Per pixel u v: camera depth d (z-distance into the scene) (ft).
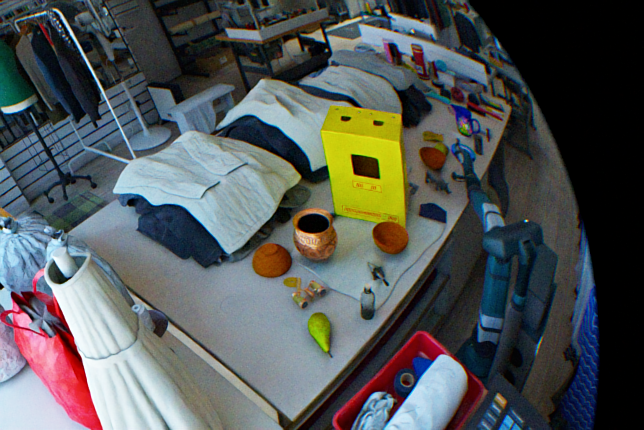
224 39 10.698
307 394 3.219
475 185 3.053
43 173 13.132
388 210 3.631
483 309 2.881
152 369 2.655
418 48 4.603
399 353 2.277
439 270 4.838
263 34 9.430
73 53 9.732
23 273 4.885
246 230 4.261
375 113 3.364
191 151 5.037
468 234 4.547
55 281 2.608
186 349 4.147
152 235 5.065
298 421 3.981
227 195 4.282
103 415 2.925
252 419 3.429
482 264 5.503
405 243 3.425
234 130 5.502
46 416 4.368
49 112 11.773
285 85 5.249
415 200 3.762
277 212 4.421
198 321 4.152
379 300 3.351
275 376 3.449
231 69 14.640
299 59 10.735
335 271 3.766
